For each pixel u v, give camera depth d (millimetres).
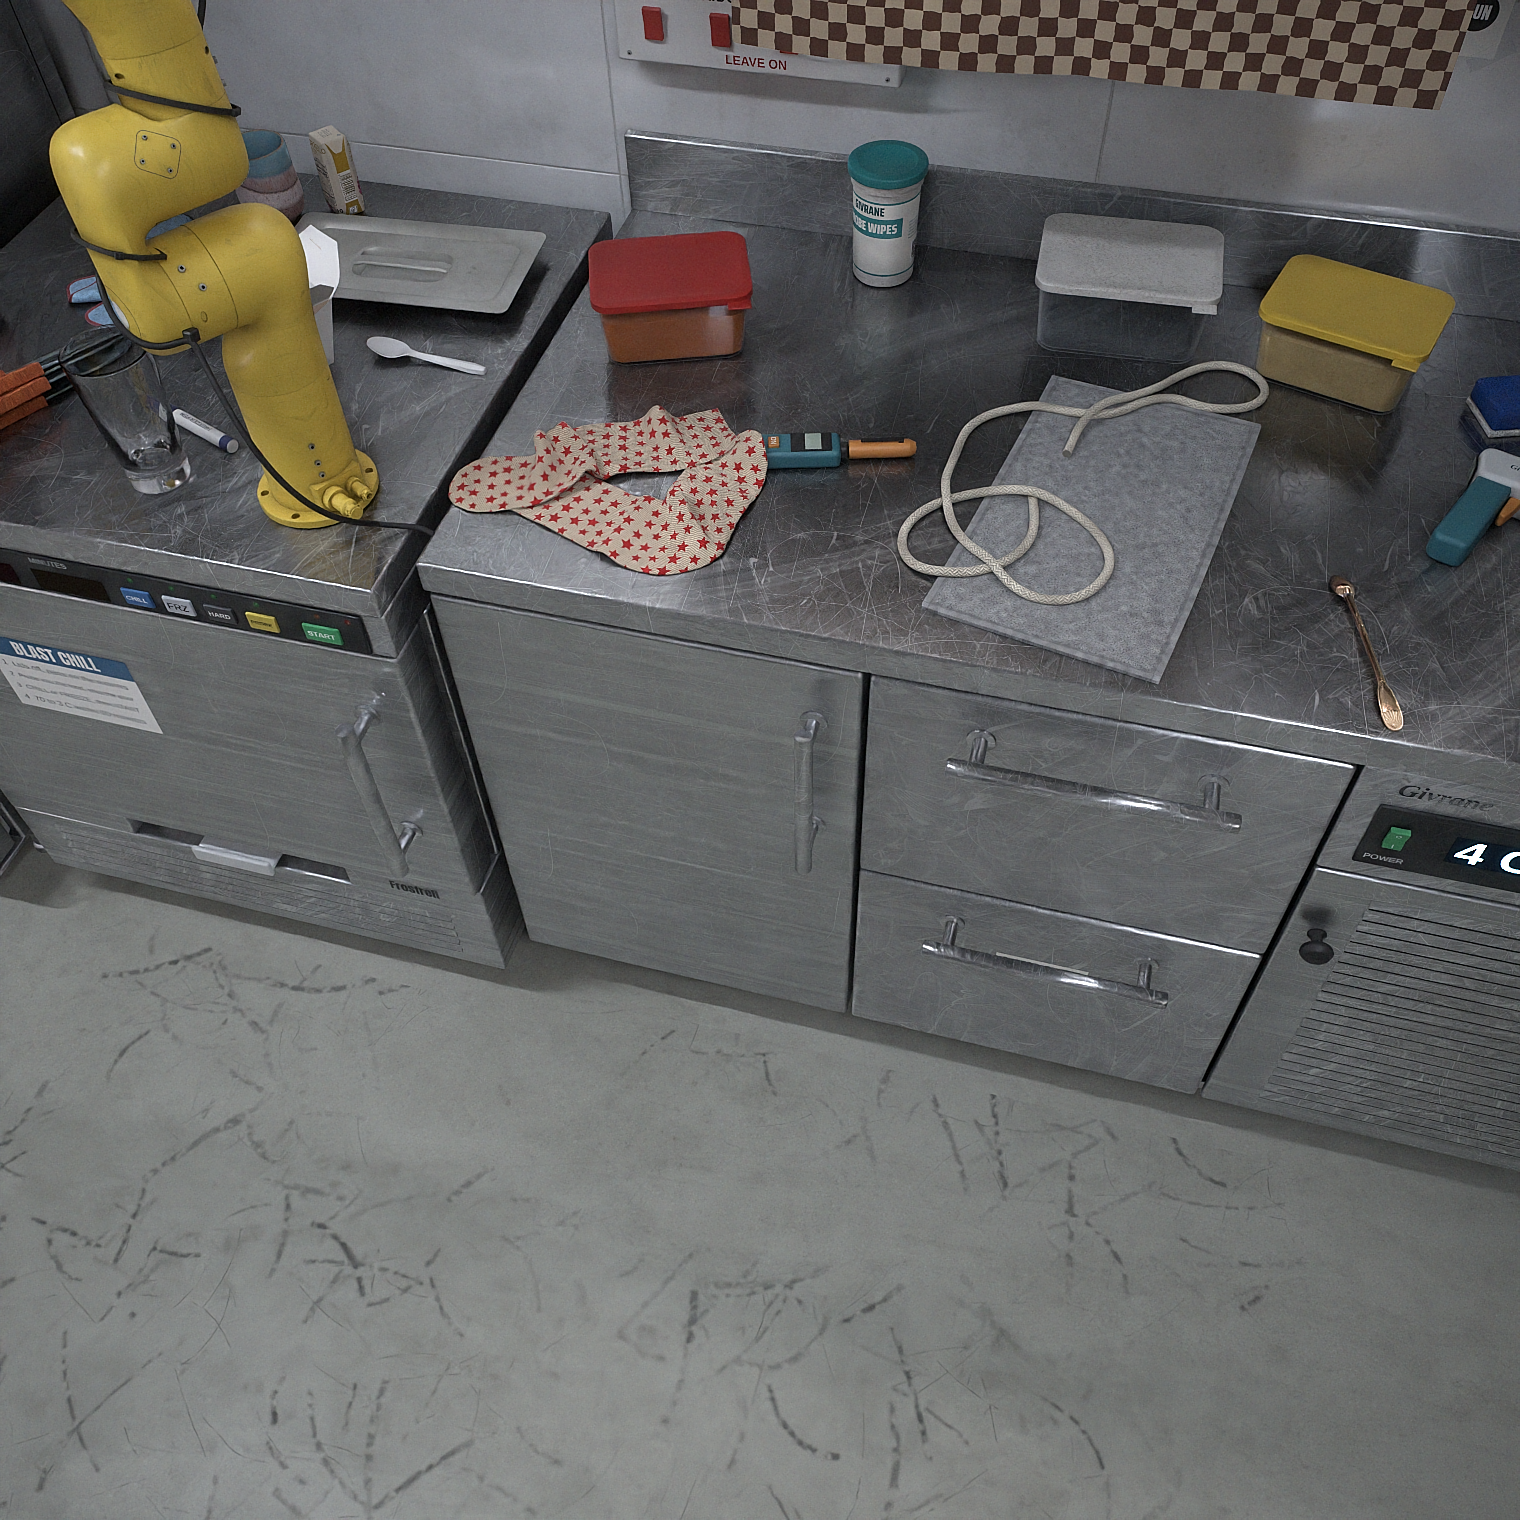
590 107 1761
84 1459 1716
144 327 1230
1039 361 1608
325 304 1575
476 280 1710
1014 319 1660
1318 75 1248
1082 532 1422
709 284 1568
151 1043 2067
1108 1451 1692
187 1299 1833
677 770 1585
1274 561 1395
